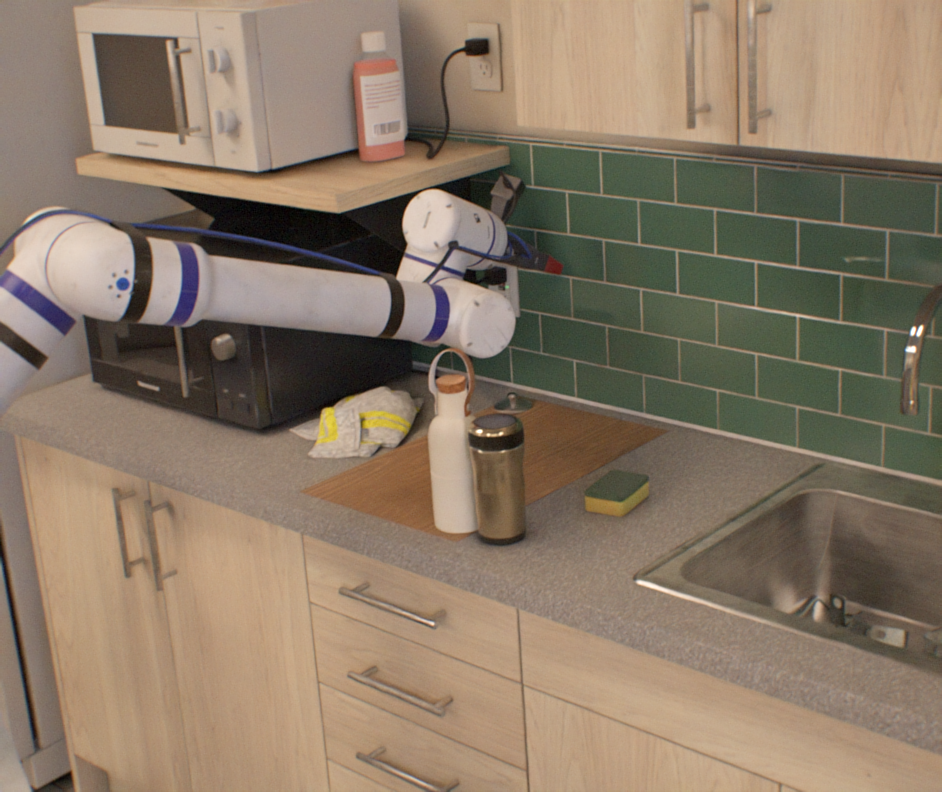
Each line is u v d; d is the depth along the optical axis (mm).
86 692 3127
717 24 2012
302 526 2422
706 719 2029
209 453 2669
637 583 2110
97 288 2018
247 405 2716
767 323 2484
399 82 2671
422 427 2724
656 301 2619
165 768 3003
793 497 2348
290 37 2586
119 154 2910
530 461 2542
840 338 2402
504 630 2240
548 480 2462
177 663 2863
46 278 2098
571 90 2200
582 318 2739
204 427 2793
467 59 2757
